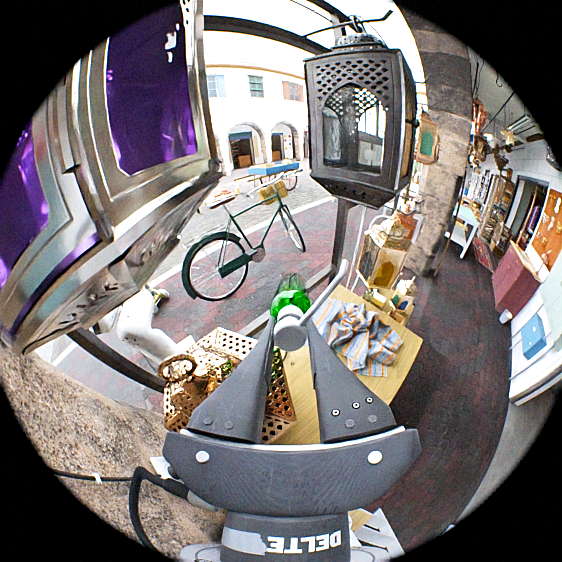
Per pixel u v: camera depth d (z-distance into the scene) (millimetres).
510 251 1033
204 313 1711
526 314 618
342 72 104
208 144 65
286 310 170
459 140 650
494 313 1178
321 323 646
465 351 1025
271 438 178
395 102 99
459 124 530
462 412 633
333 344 540
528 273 590
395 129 125
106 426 115
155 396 1043
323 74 119
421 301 1575
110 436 106
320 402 76
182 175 54
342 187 242
